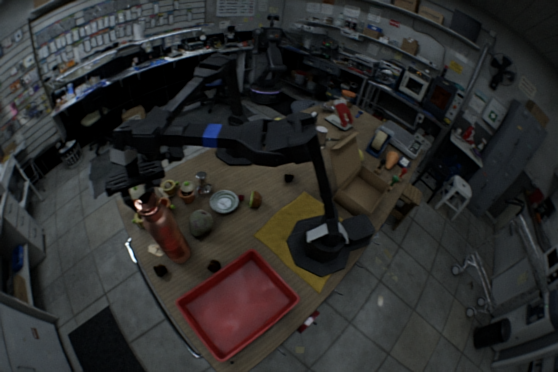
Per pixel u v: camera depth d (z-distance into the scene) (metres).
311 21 2.606
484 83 1.416
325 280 0.572
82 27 1.016
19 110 0.848
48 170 1.706
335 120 1.123
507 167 1.428
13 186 1.017
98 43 1.357
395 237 1.761
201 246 0.598
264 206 0.721
